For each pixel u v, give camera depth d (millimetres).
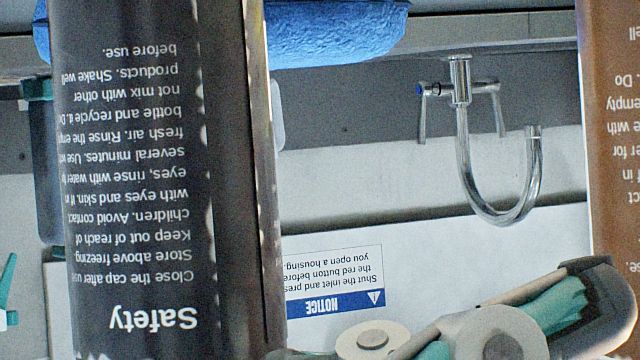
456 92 2623
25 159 2399
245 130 411
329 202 2650
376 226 2670
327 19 553
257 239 413
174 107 400
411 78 2701
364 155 2679
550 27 2037
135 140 401
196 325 403
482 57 2765
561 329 183
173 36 400
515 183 2817
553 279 187
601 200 361
